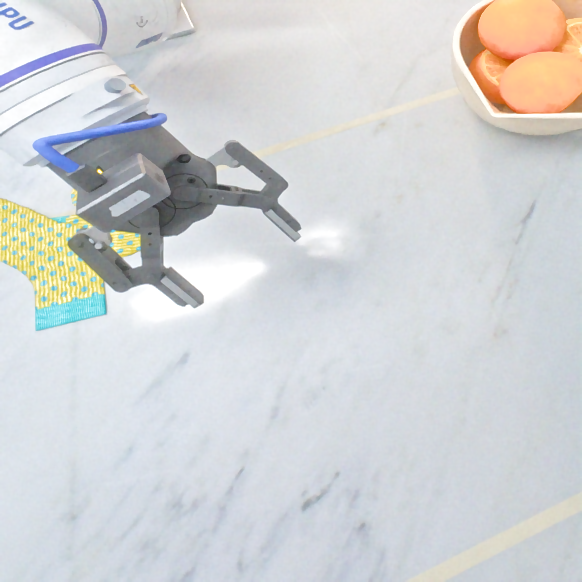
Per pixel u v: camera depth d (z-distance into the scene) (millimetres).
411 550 458
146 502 480
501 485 482
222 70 752
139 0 444
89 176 278
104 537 467
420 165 663
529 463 491
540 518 468
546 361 538
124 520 473
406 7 814
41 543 465
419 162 665
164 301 577
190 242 614
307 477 488
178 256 605
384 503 476
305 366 539
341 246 608
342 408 518
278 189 378
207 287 585
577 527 465
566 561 452
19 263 599
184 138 691
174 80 744
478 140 682
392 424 510
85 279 588
